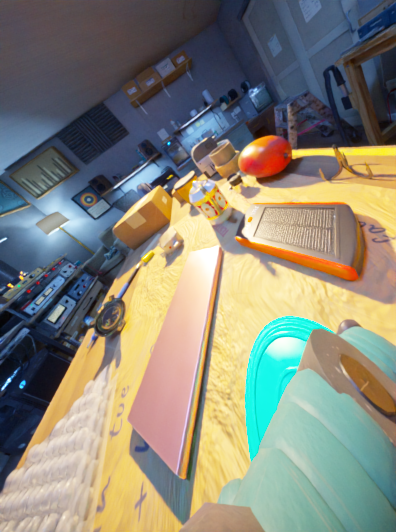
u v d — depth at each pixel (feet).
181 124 7.228
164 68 6.473
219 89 7.814
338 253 0.354
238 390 0.308
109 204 7.654
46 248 6.275
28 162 6.457
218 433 0.280
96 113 6.764
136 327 0.621
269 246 0.487
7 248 5.283
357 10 3.505
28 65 3.718
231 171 1.407
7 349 2.934
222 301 0.483
